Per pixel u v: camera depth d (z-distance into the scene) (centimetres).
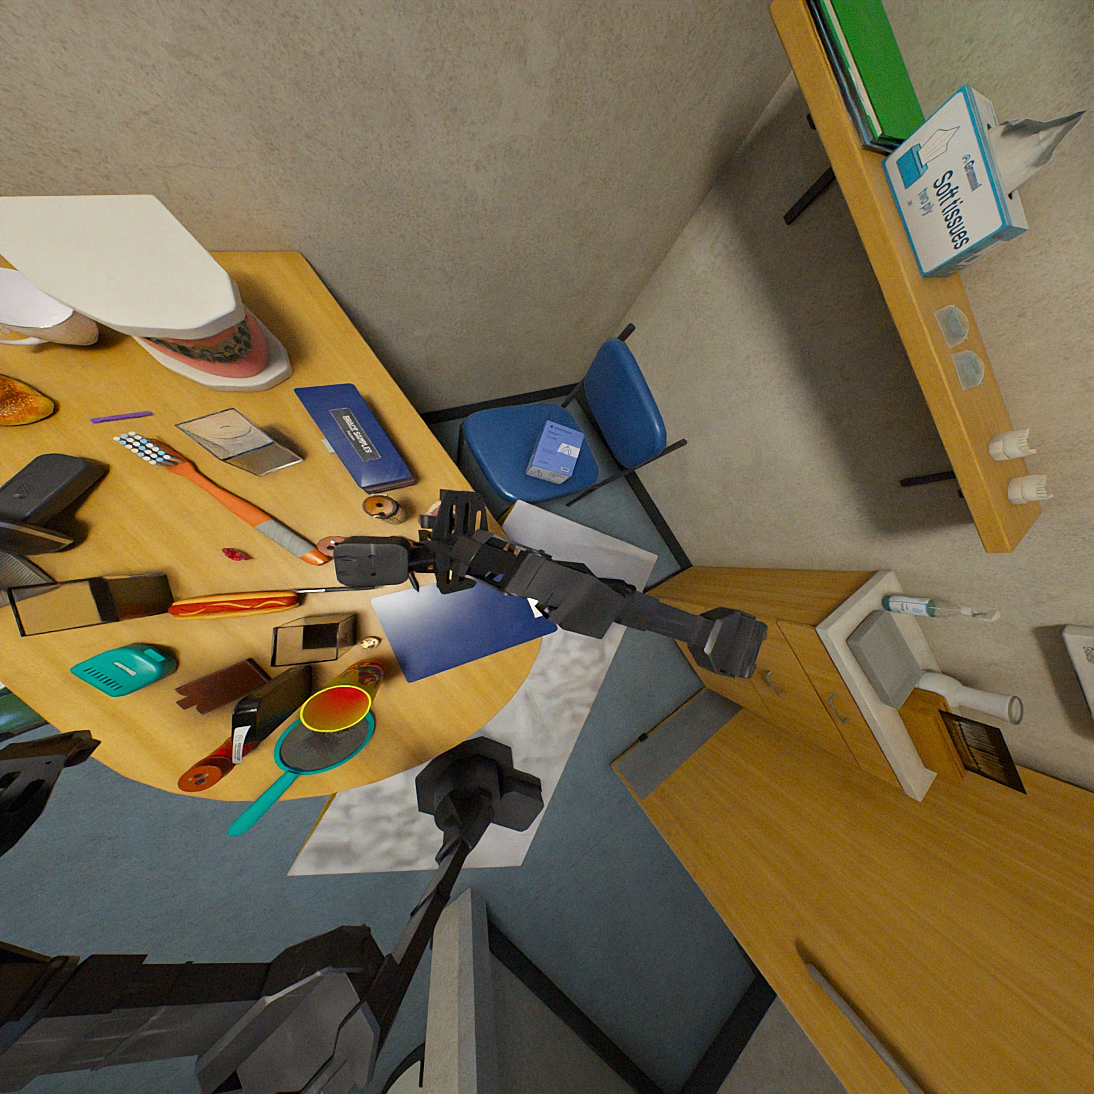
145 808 88.0
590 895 137.3
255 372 44.2
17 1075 15.4
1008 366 52.5
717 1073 148.2
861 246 56.9
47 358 38.4
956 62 41.6
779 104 54.6
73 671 35.7
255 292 46.9
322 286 50.4
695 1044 152.7
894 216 42.6
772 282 69.6
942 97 43.6
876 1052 56.1
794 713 106.0
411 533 52.9
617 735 148.2
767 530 111.3
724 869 91.9
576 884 135.2
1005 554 66.7
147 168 35.9
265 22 30.1
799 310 68.9
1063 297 45.4
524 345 98.1
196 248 33.9
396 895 109.6
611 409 78.8
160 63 30.1
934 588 81.1
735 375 87.8
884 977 65.1
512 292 75.1
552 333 97.6
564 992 129.9
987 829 79.7
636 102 47.7
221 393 44.6
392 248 54.7
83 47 28.0
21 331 34.5
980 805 84.4
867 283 59.0
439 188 48.8
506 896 123.7
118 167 35.1
